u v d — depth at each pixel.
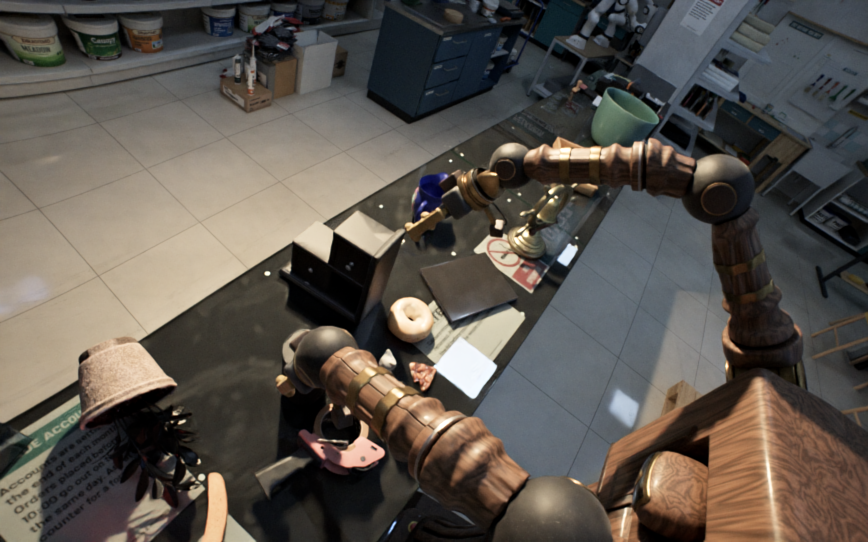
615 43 6.061
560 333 2.536
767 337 0.520
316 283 0.947
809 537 0.340
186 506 0.624
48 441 0.615
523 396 2.174
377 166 3.008
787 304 3.750
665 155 0.507
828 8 4.581
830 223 5.306
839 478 0.397
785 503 0.358
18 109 2.313
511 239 1.281
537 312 1.153
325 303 0.941
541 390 2.232
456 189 0.670
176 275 1.977
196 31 3.262
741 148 5.742
